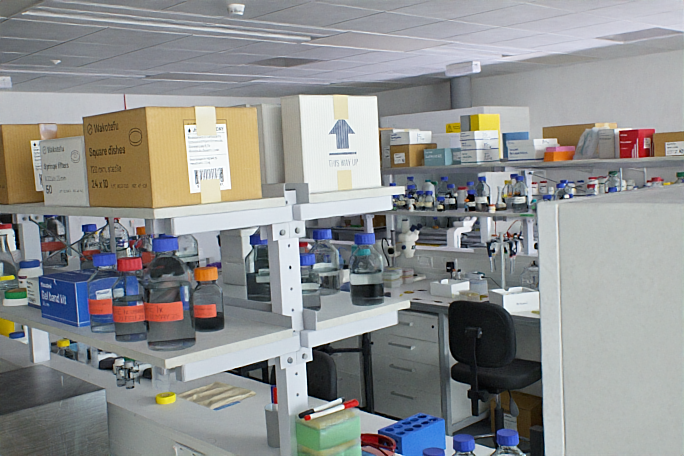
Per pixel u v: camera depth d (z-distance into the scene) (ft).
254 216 5.412
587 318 2.673
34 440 7.002
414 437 7.582
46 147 6.040
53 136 7.151
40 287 6.592
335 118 6.204
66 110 27.742
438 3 14.805
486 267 17.596
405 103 32.951
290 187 5.877
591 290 2.652
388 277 17.937
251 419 9.157
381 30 17.600
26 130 6.988
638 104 25.563
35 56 18.833
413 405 16.443
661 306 2.478
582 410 2.724
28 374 8.136
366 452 7.310
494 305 12.890
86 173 5.655
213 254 31.989
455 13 15.962
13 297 7.287
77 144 5.680
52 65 20.539
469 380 13.421
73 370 8.974
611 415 2.644
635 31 21.666
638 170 25.309
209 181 5.236
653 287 2.491
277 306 5.797
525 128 28.470
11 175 6.912
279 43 18.724
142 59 20.256
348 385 17.888
